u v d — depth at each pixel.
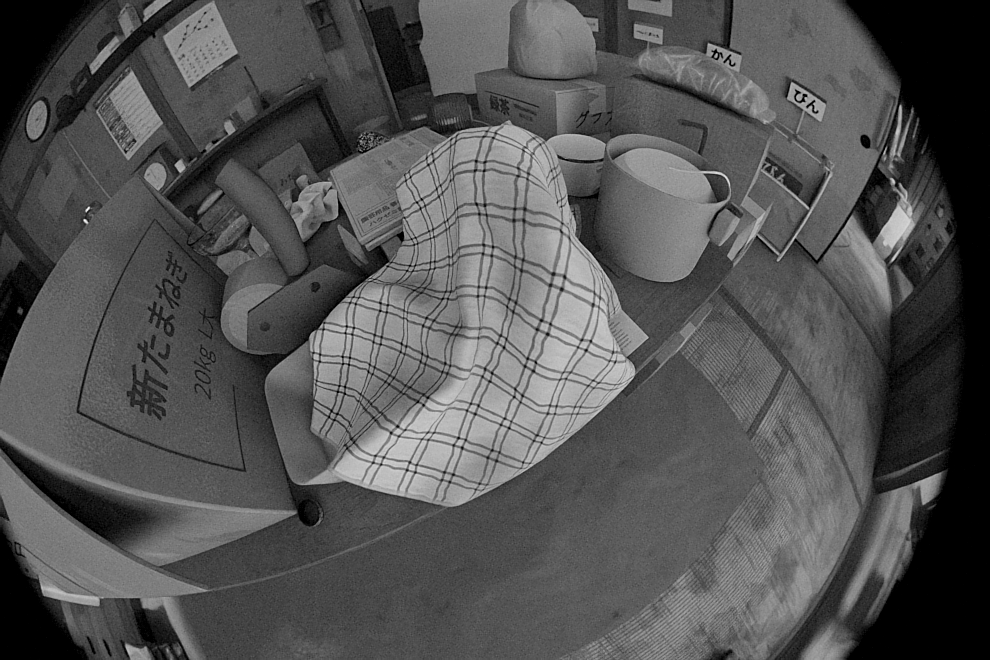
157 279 0.158
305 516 0.202
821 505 0.305
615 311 0.224
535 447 0.202
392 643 0.461
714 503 0.497
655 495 0.565
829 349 0.538
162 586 0.056
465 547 0.600
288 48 1.002
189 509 0.106
